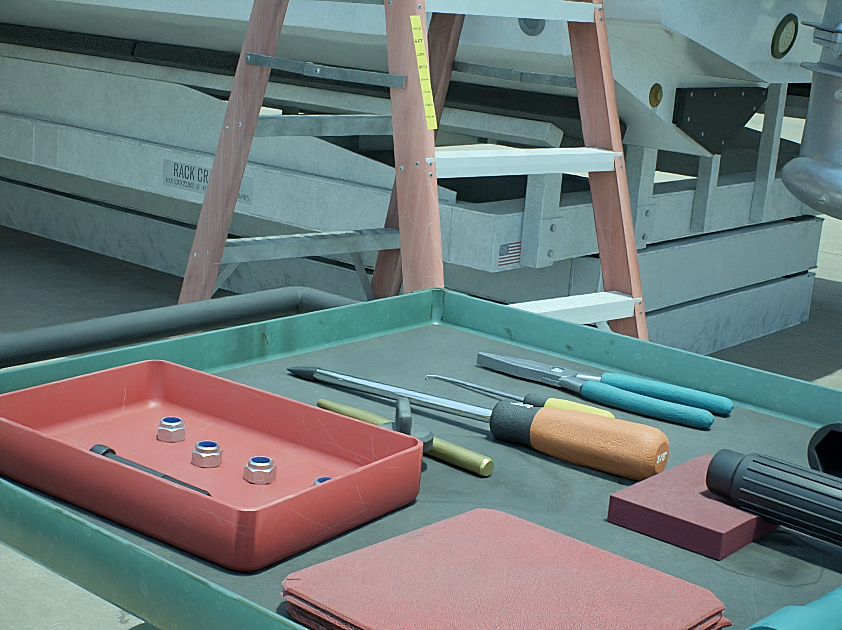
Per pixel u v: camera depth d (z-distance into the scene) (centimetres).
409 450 73.1
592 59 270.4
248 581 63.6
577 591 61.5
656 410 93.3
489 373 101.8
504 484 78.9
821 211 282.3
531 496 77.3
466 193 608.6
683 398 96.7
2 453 73.2
